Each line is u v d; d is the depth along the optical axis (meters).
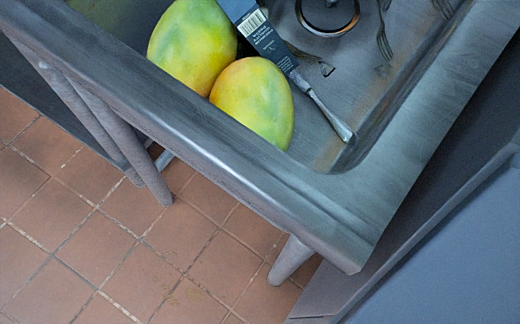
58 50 0.422
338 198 0.390
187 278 1.232
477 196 0.327
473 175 0.353
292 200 0.382
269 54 0.627
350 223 0.383
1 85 1.140
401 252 0.421
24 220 1.271
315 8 0.759
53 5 0.444
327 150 0.684
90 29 0.437
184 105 0.415
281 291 1.228
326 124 0.699
